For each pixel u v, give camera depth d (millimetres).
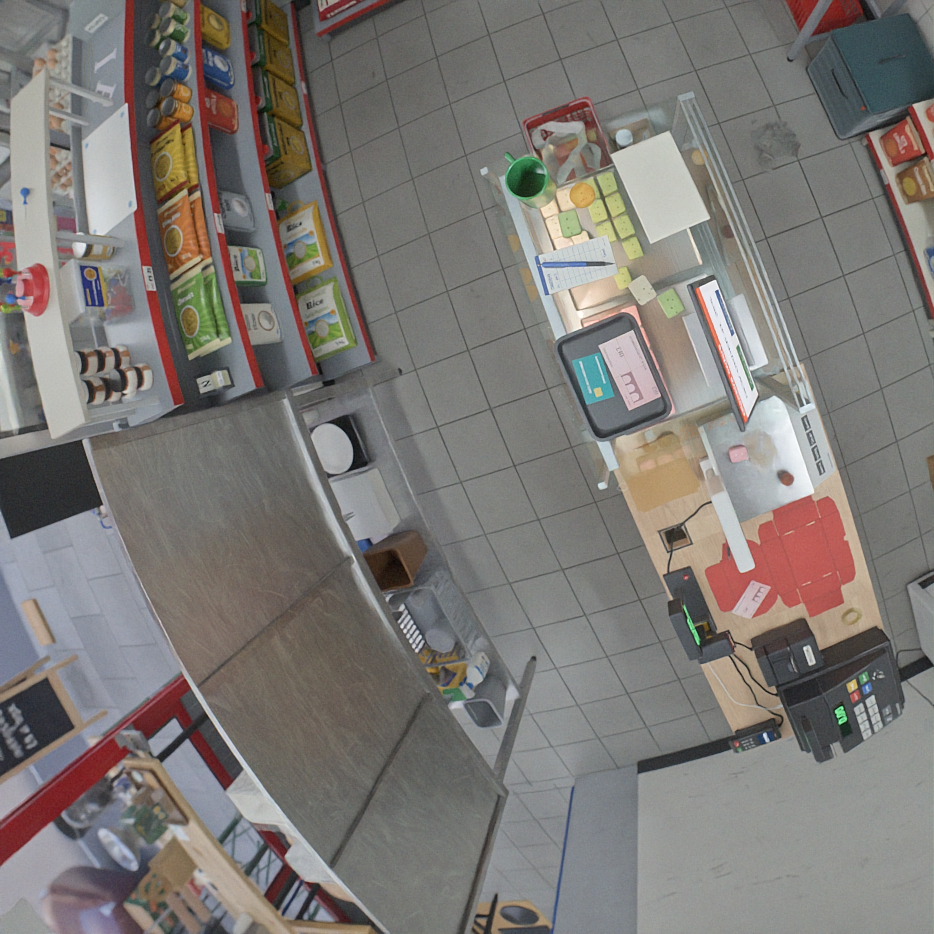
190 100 1394
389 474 1878
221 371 1319
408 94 2289
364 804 813
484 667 1780
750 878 1277
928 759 1545
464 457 2228
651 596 2205
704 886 1291
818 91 2262
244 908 1118
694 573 1329
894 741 1732
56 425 752
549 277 890
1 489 992
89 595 2164
